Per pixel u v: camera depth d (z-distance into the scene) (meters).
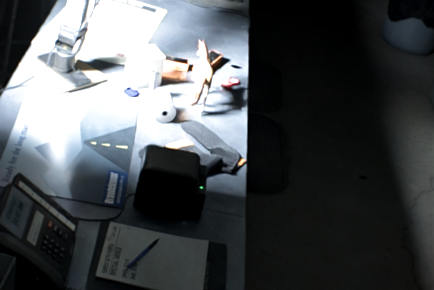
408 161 4.364
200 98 2.358
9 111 2.060
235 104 2.376
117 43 2.530
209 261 1.733
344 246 3.559
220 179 2.021
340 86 4.978
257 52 5.119
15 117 2.042
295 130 4.360
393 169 4.249
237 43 2.757
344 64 5.288
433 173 4.316
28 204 1.589
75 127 2.064
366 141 4.445
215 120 2.268
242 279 1.713
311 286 3.270
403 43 5.714
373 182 4.087
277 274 3.287
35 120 2.047
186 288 1.635
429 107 5.036
